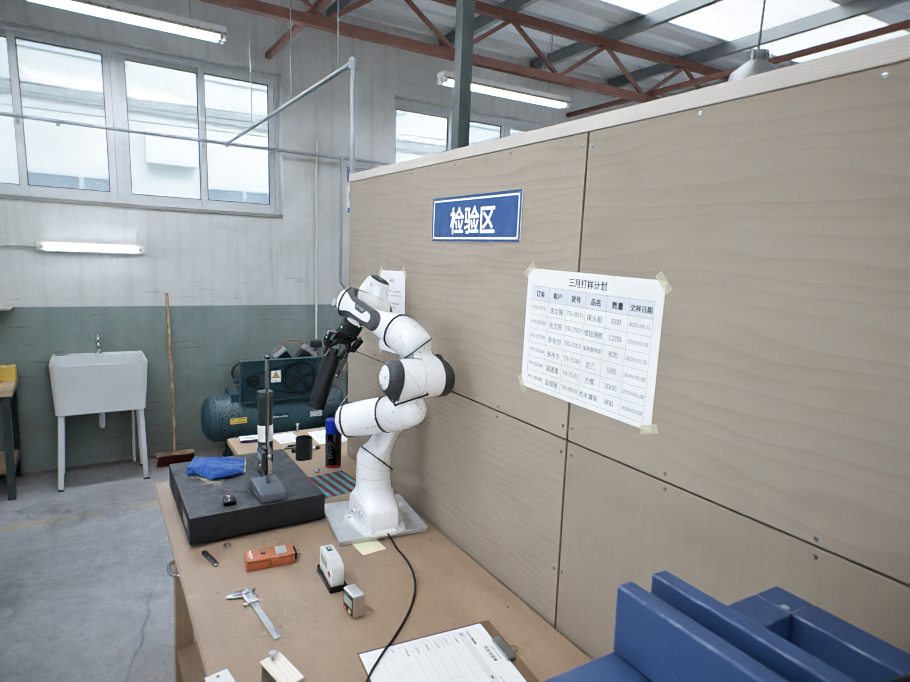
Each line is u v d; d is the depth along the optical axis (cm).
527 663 134.0
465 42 176.8
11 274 421.6
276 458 228.1
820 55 573.8
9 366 413.5
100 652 257.4
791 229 94.8
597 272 130.6
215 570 166.9
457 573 169.4
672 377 115.0
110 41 435.0
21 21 406.5
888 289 84.1
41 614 282.0
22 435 438.5
